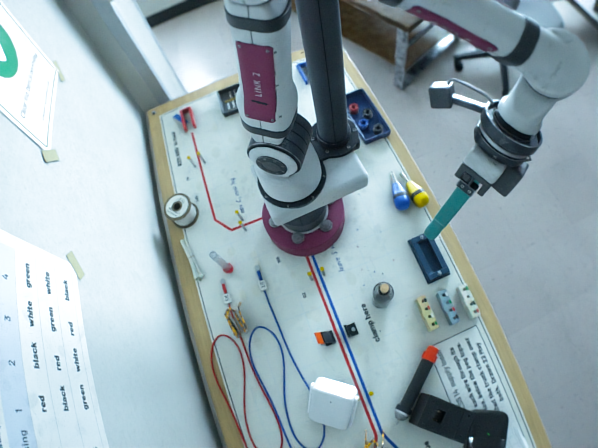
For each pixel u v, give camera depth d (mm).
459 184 389
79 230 529
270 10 311
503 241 1557
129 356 533
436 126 1832
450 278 727
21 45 489
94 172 644
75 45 711
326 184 640
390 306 726
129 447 426
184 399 649
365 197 823
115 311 548
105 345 483
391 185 825
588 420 1196
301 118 535
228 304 773
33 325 355
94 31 799
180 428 582
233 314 767
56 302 412
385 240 779
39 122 499
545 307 1415
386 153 858
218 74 2201
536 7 1509
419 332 697
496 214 1609
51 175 497
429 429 580
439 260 728
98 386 426
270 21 319
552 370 1311
